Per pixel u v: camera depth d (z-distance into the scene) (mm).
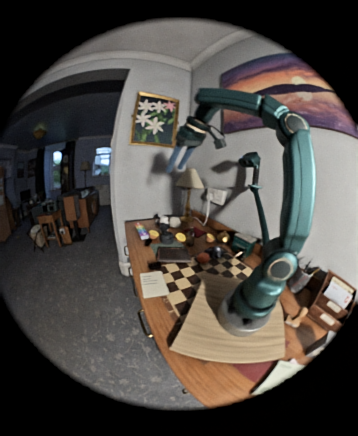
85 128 2146
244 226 621
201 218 955
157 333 192
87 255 1353
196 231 769
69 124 1564
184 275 409
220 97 141
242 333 155
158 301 292
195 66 637
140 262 455
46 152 2296
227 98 135
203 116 224
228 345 144
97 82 678
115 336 498
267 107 100
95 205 2522
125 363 290
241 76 338
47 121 895
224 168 712
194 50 375
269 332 143
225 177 716
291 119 83
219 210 796
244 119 471
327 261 192
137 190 1002
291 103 203
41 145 1774
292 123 84
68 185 2646
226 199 731
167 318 240
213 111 215
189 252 554
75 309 572
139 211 1067
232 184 673
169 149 1009
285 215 135
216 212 824
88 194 2087
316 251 253
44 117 699
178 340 169
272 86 228
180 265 462
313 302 136
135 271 402
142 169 964
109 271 1190
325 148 165
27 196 1792
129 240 606
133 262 448
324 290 135
